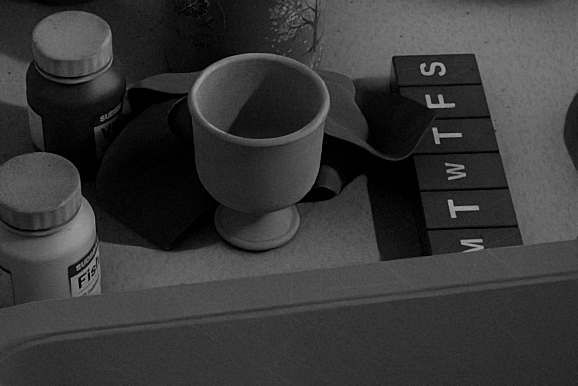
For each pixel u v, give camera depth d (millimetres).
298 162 715
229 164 711
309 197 789
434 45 879
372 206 785
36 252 683
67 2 896
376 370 486
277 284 472
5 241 686
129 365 466
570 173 806
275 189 720
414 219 779
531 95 850
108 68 768
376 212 782
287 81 745
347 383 488
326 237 769
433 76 825
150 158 781
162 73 856
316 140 717
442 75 826
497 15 900
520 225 778
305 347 474
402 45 878
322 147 782
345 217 779
